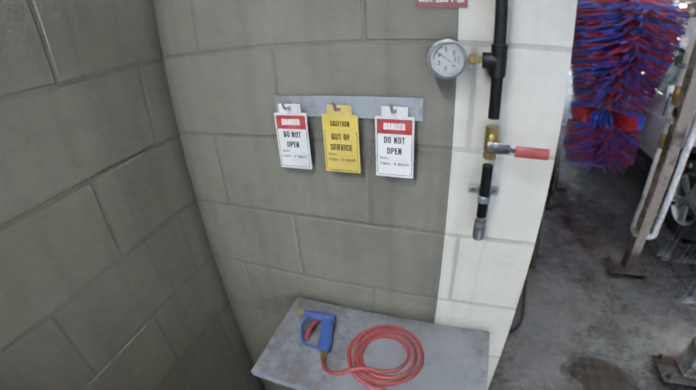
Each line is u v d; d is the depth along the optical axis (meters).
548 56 0.538
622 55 2.926
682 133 1.688
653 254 2.362
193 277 0.965
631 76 2.887
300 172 0.803
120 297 0.711
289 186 0.831
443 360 0.792
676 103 1.687
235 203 0.914
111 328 0.684
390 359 0.806
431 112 0.649
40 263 0.525
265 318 1.128
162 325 0.845
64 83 0.540
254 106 0.758
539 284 2.227
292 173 0.811
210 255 1.038
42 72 0.498
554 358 1.690
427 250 0.799
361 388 0.736
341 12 0.609
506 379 1.618
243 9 0.657
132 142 0.720
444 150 0.676
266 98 0.739
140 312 0.771
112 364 0.682
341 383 0.750
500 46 0.511
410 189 0.739
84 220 0.615
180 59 0.757
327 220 0.845
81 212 0.607
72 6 0.526
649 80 2.951
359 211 0.804
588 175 3.695
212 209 0.955
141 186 0.760
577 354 1.688
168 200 0.851
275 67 0.699
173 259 0.882
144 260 0.782
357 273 0.898
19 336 0.490
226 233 0.983
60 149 0.550
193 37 0.720
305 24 0.638
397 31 0.597
